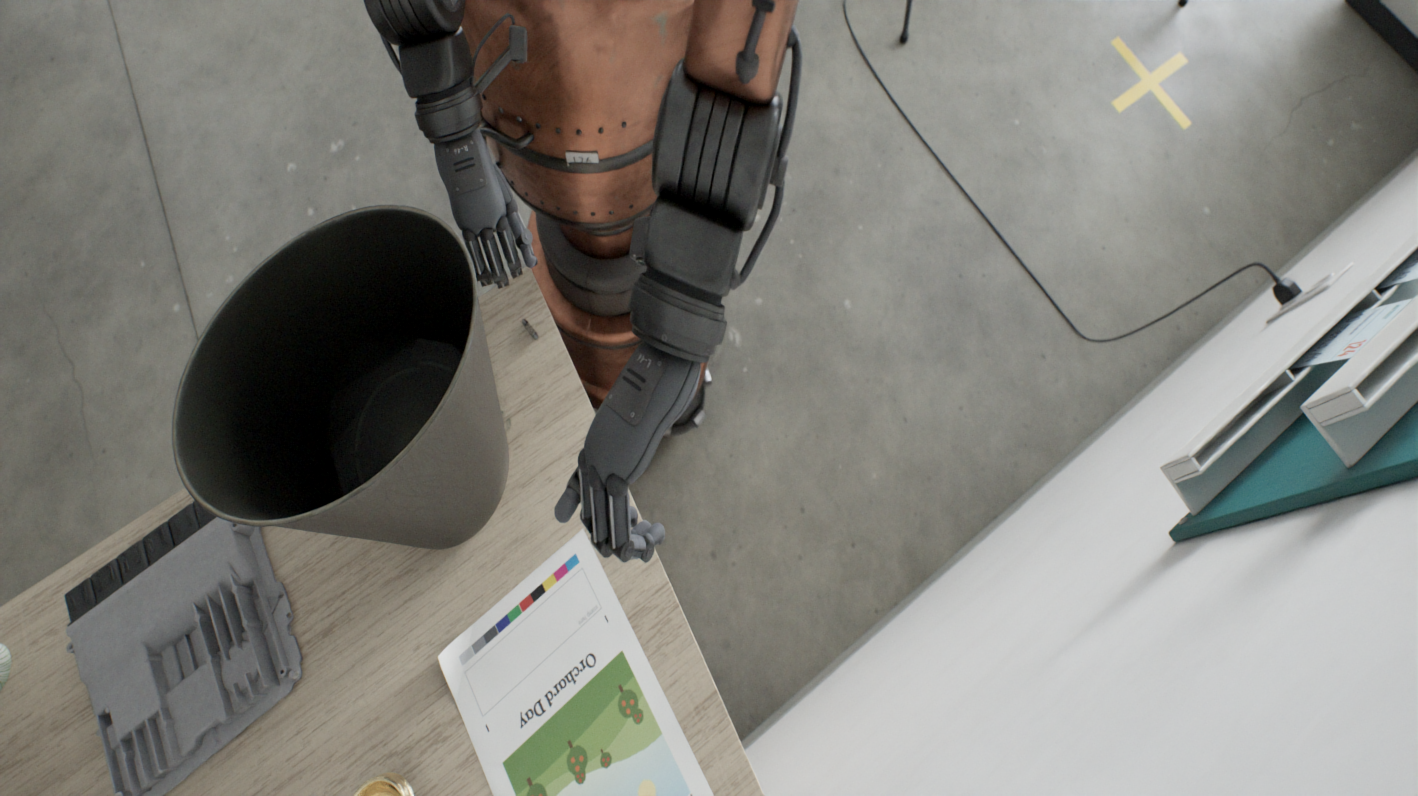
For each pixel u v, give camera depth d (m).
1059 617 0.729
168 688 0.703
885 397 1.763
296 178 1.960
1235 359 1.258
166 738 0.673
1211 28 2.159
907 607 1.491
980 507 1.675
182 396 0.507
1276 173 1.989
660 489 1.684
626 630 0.739
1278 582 0.470
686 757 0.701
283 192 1.945
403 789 0.651
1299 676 0.370
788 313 1.836
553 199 0.913
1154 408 1.426
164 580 0.713
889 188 1.963
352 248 0.583
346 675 0.724
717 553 1.636
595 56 0.708
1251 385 0.693
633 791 0.691
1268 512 0.565
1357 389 0.521
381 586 0.752
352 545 0.766
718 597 1.604
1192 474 0.643
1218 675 0.426
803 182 1.967
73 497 1.667
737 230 0.373
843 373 1.783
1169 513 0.766
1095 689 0.528
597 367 1.388
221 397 0.544
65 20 2.136
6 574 1.609
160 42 2.112
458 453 0.585
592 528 0.420
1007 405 1.759
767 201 1.946
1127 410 1.652
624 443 0.378
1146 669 0.497
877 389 1.770
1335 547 0.457
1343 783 0.291
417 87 0.570
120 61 2.087
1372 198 1.813
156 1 2.163
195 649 0.723
